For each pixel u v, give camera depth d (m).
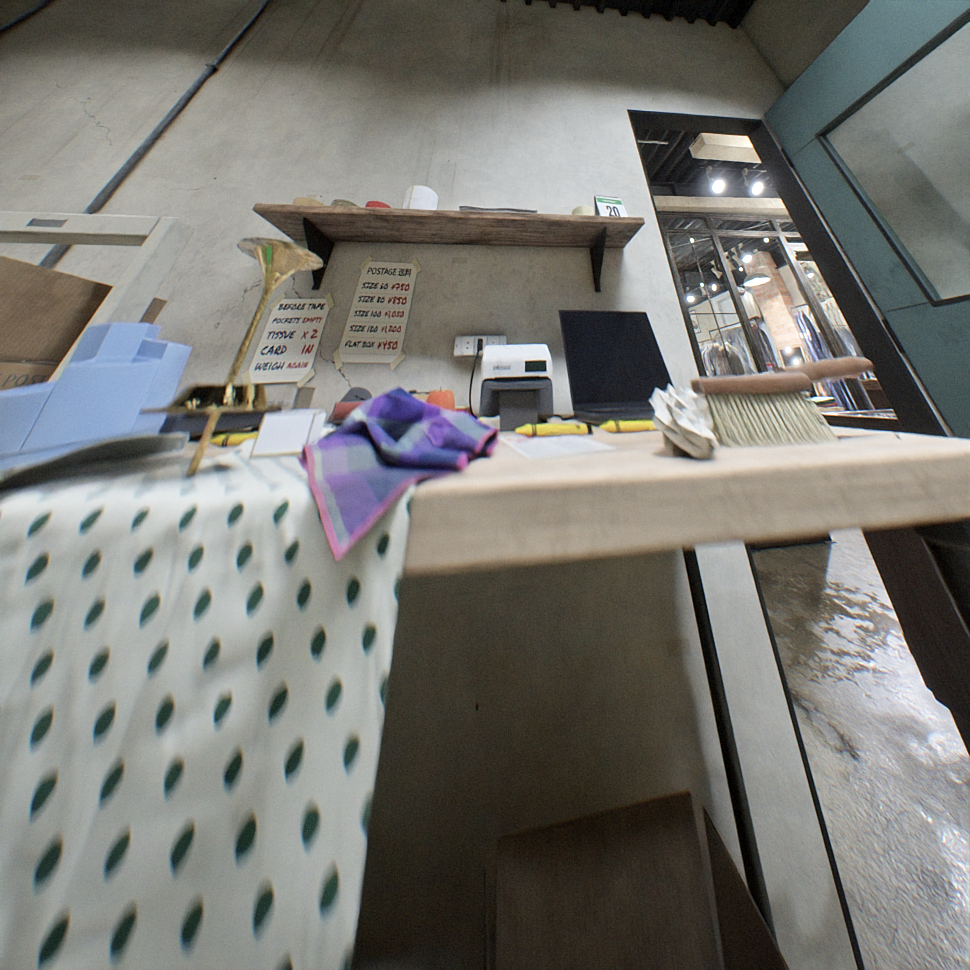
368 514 0.190
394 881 0.468
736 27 2.086
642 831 0.374
